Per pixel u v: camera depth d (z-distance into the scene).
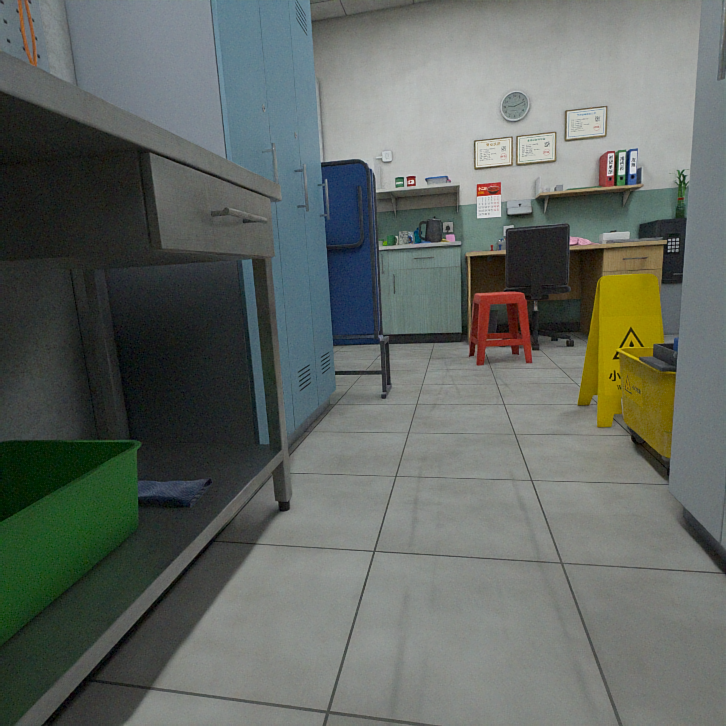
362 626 0.835
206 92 1.230
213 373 1.381
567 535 1.080
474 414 2.017
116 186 0.680
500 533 1.103
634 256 3.510
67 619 0.634
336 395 2.470
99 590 0.691
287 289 1.648
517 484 1.346
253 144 1.390
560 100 3.974
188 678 0.745
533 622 0.822
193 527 0.856
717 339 0.902
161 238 0.686
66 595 0.684
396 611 0.867
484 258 4.300
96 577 0.723
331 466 1.548
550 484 1.335
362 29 4.163
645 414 1.386
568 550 1.023
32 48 1.091
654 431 1.331
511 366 2.948
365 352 3.792
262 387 1.421
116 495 0.792
